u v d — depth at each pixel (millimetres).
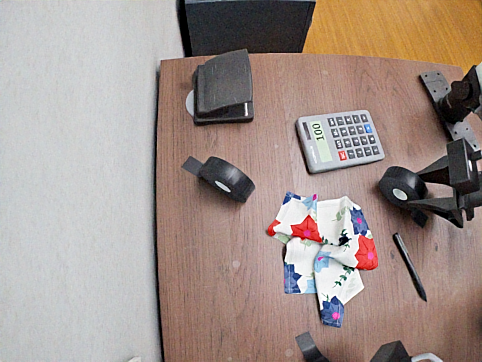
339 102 603
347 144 558
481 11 1732
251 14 957
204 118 570
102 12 314
